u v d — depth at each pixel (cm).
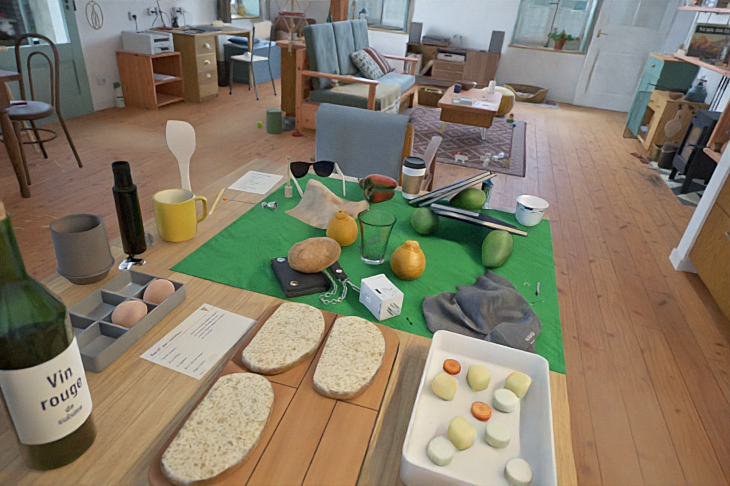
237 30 603.4
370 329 75.0
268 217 113.9
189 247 98.7
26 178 322.7
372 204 126.1
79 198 314.3
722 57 456.1
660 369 215.7
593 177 447.2
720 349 232.8
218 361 70.8
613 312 252.1
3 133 287.1
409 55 771.9
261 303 84.1
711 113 418.4
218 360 71.0
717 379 213.6
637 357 221.5
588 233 336.5
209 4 633.3
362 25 588.5
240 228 107.7
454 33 770.0
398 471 57.4
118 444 57.5
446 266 100.9
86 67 473.6
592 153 519.3
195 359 70.7
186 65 544.1
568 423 66.4
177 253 96.3
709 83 506.2
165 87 554.4
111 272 88.5
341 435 58.8
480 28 759.5
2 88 277.8
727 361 225.3
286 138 471.8
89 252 81.4
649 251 319.7
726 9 441.8
